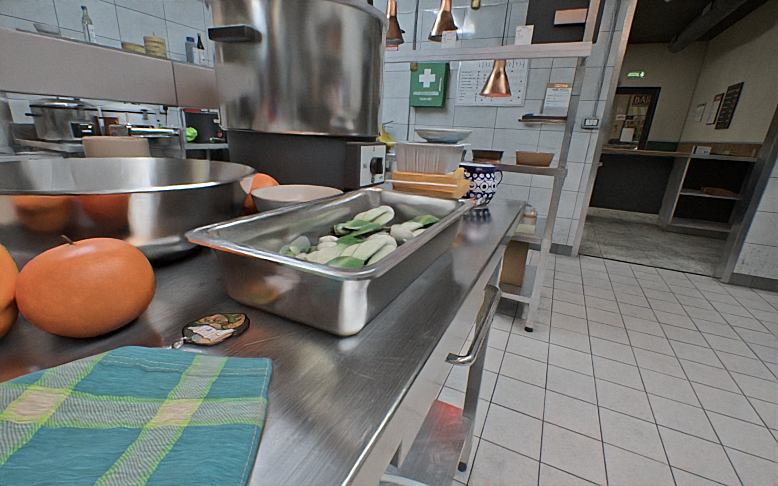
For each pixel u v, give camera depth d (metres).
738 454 1.249
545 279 2.709
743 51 5.122
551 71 2.961
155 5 2.984
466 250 0.483
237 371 0.217
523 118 1.995
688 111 6.984
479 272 0.409
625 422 1.365
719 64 5.906
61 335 0.235
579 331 1.998
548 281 2.674
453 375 1.577
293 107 0.635
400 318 0.299
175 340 0.253
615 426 1.343
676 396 1.521
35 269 0.220
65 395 0.184
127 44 2.680
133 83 0.767
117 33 2.778
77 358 0.229
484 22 3.082
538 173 1.723
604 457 1.211
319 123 0.654
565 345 1.854
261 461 0.166
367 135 0.729
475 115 3.315
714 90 5.897
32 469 0.151
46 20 2.401
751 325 2.171
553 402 1.448
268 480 0.157
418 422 0.379
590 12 1.693
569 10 1.757
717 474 1.168
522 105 3.113
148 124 2.667
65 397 0.183
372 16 0.665
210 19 0.663
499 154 2.016
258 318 0.287
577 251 3.234
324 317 0.255
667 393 1.537
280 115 0.638
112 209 0.289
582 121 2.959
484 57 1.712
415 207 0.515
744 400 1.519
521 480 1.112
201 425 0.177
